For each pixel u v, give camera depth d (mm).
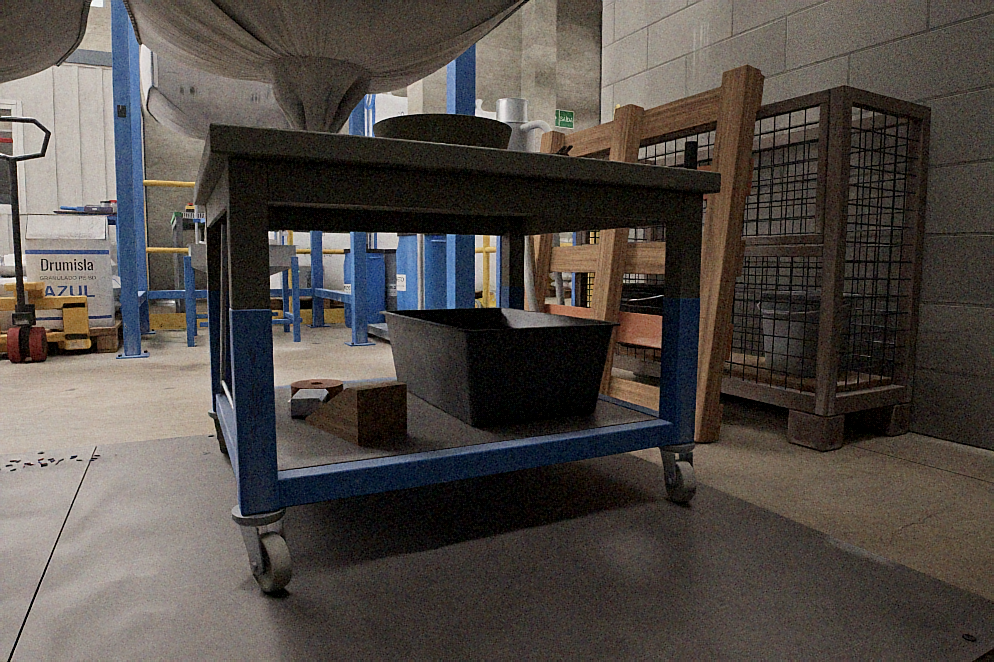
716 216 1750
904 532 1156
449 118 1081
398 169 823
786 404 1767
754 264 2370
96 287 3478
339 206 1357
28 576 811
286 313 4507
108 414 2049
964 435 1731
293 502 807
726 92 1748
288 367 3034
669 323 1095
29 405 2161
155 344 3867
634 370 2360
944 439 1781
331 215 1424
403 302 3930
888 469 1525
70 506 1058
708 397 1745
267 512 790
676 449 1095
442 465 899
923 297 1819
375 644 684
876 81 1908
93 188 5634
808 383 1765
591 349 1123
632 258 2159
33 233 3327
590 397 1148
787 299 1836
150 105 3753
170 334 4427
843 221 1608
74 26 1335
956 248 1730
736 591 799
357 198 802
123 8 3129
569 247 2511
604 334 1128
